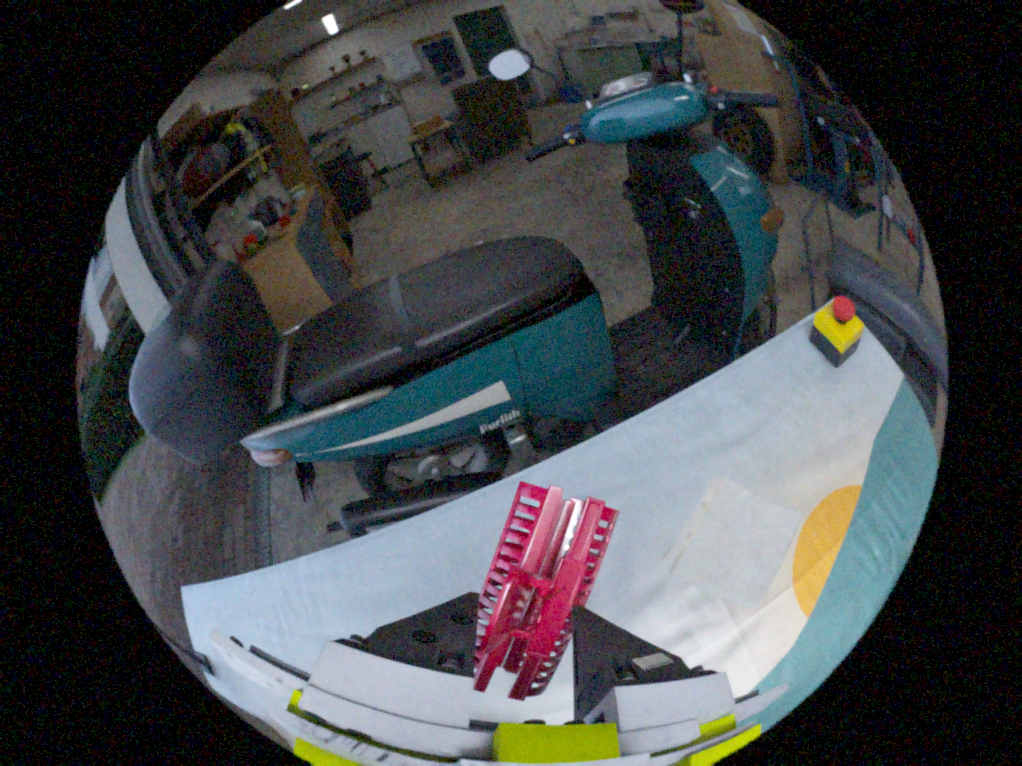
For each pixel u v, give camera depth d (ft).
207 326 1.888
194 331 1.788
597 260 6.786
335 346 2.535
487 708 1.015
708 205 2.512
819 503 1.109
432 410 2.670
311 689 0.213
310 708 0.189
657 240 3.747
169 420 1.877
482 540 1.483
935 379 2.217
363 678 0.253
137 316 3.346
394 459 3.742
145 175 2.648
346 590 1.463
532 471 1.623
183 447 2.084
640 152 2.847
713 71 6.433
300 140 9.969
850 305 1.297
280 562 4.580
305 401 2.473
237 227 6.226
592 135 2.497
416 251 9.062
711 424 1.502
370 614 1.367
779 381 1.504
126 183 1.900
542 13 13.237
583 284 3.156
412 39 12.779
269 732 0.713
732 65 5.638
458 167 12.733
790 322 4.705
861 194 6.187
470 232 8.858
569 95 15.533
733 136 7.163
